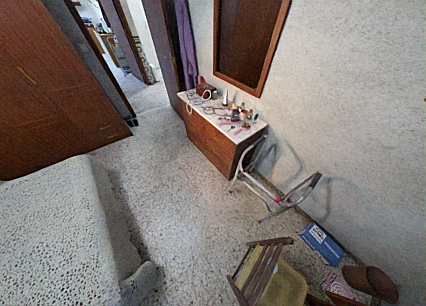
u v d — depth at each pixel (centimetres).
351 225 107.9
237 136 107.9
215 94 140.9
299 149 110.8
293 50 80.6
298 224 141.0
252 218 142.8
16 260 74.6
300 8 69.4
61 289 69.1
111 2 233.2
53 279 71.3
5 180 148.7
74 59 125.4
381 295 97.6
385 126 66.5
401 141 64.8
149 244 123.6
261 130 124.2
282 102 102.3
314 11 66.1
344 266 118.5
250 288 60.1
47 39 109.6
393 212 81.5
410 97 56.7
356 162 83.7
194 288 106.2
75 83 135.8
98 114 165.6
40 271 73.1
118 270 77.1
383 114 65.0
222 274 112.4
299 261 120.6
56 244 80.2
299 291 77.7
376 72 60.5
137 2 304.1
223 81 142.1
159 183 164.5
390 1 49.8
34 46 107.8
